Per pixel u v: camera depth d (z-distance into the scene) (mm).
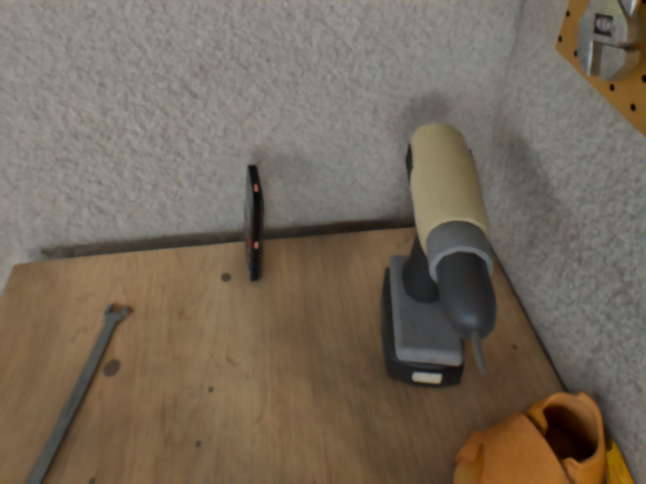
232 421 507
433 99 656
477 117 681
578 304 533
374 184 704
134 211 658
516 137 636
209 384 531
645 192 446
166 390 525
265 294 614
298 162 666
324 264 653
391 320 564
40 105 573
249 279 629
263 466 482
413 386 542
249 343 566
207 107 608
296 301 609
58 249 665
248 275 633
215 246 664
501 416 529
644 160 446
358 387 537
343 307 607
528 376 561
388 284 600
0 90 558
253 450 490
